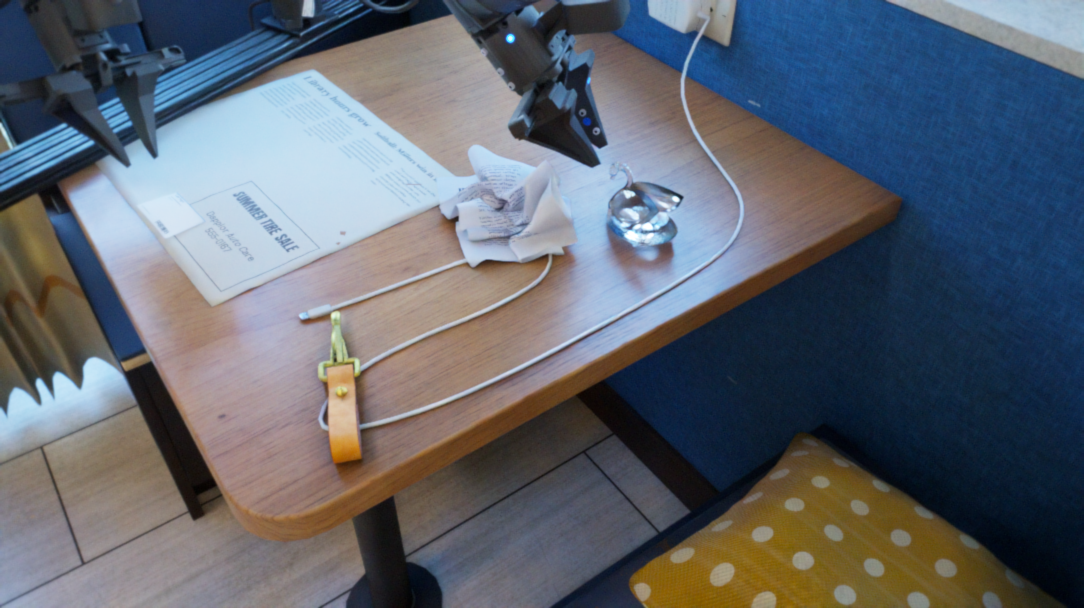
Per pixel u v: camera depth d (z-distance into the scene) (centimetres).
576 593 91.6
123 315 123.4
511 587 136.1
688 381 132.6
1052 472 85.1
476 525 144.4
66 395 165.9
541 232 78.4
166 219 82.4
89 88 77.5
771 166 90.2
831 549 79.2
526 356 69.6
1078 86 69.0
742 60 97.1
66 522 145.1
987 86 75.0
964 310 85.9
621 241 80.8
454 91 102.0
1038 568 91.3
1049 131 72.2
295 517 58.5
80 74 77.7
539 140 75.1
